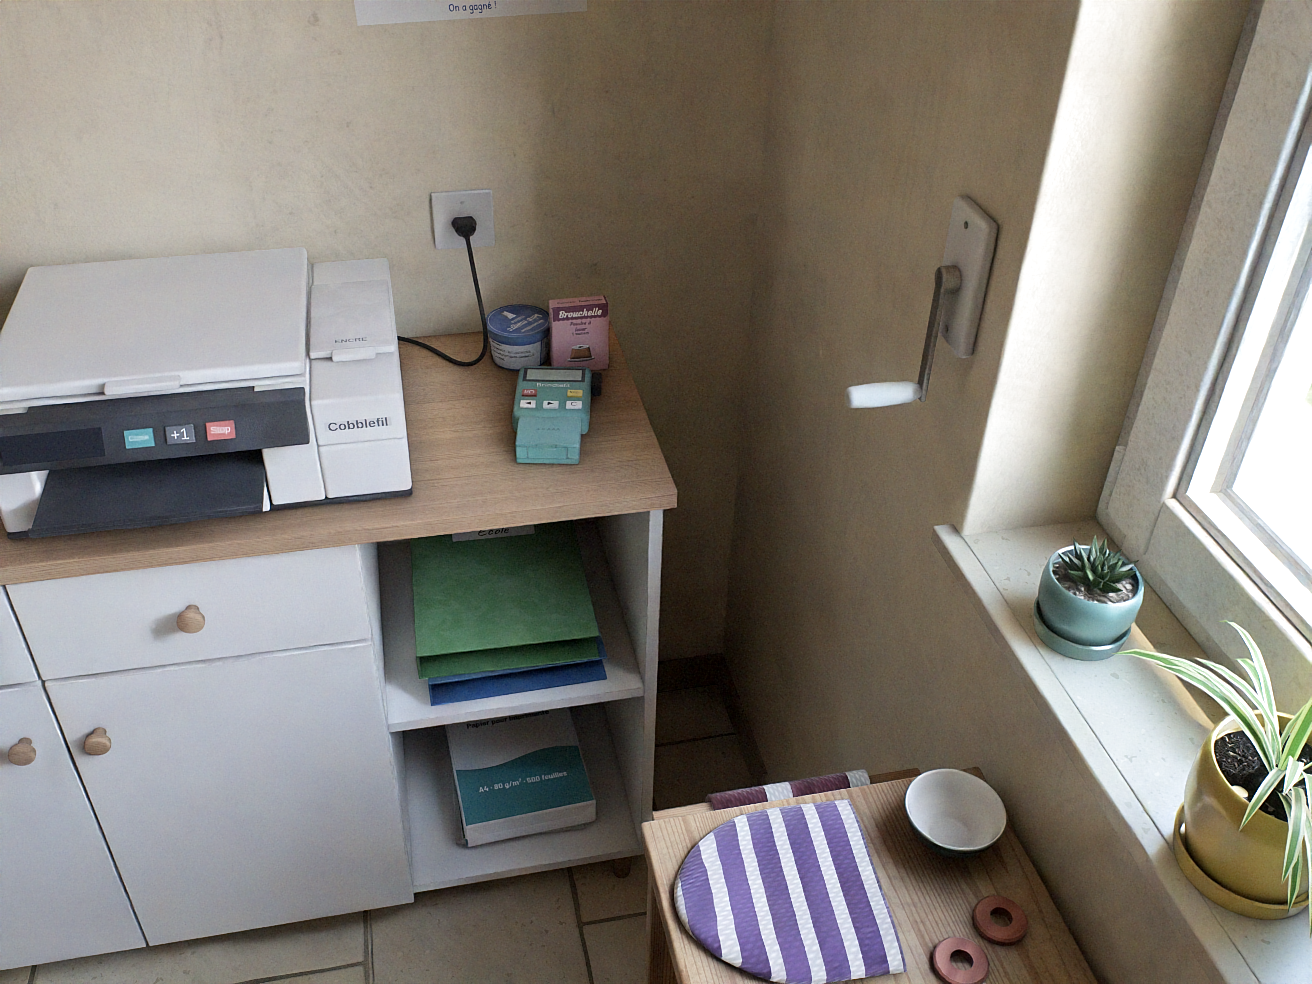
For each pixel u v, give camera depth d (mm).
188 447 1320
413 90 1586
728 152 1736
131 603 1416
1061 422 1176
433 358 1723
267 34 1504
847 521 1571
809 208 1581
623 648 1788
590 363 1700
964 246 1126
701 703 2350
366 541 1422
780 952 1019
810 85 1525
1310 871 772
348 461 1404
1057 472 1215
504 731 2038
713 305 1883
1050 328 1103
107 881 1689
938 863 1113
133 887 1709
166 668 1489
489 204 1694
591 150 1689
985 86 1084
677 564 2189
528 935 1932
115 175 1565
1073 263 1066
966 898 1083
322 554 1435
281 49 1519
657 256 1811
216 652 1488
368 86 1570
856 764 1641
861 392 1199
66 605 1397
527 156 1674
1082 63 951
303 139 1592
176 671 1492
